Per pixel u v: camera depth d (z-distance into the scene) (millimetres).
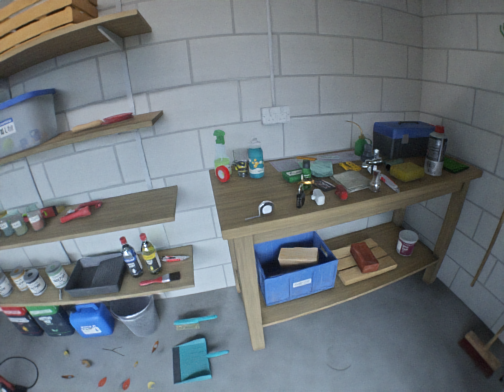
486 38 838
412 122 1302
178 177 1293
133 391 992
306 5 1063
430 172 1073
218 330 1388
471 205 1221
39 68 842
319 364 1141
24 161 981
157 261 1217
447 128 1308
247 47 1099
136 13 639
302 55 1179
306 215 857
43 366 992
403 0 1137
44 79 876
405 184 1001
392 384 957
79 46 818
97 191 1196
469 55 992
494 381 737
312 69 1224
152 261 1190
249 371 1138
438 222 1513
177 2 921
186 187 1329
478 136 1093
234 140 1288
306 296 1298
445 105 1278
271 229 843
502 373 751
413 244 1428
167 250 1422
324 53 1199
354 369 1082
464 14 905
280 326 1394
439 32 1132
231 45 1077
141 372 1105
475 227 1203
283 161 1340
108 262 1267
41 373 941
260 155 1115
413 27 1232
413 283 1553
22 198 1065
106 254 1364
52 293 1061
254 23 1053
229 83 1157
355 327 1323
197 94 1140
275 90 1228
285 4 1040
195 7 953
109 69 969
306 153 1430
